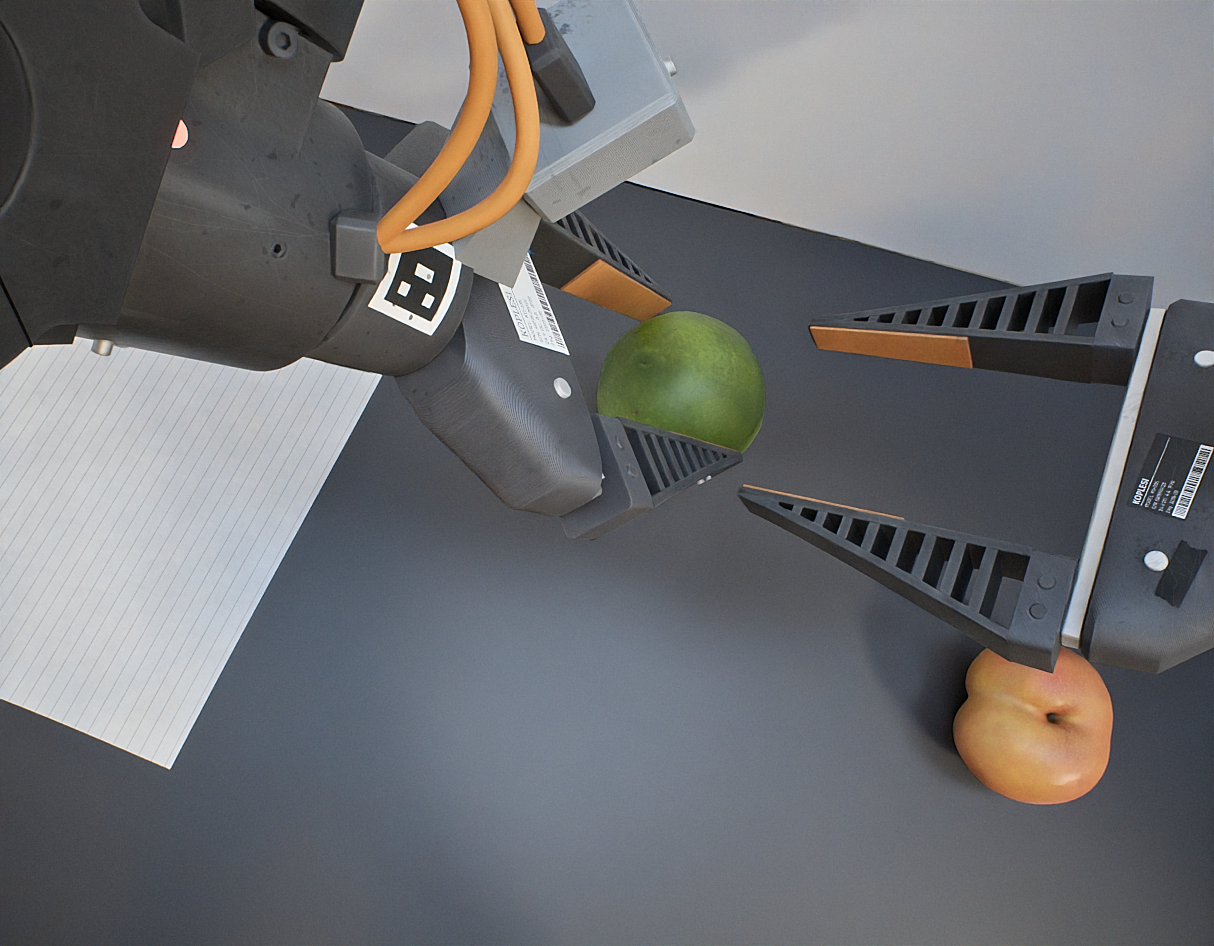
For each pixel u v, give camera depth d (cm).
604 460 22.9
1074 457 57.1
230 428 50.1
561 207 17.2
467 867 45.5
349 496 49.9
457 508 50.6
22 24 7.7
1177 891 50.2
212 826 44.4
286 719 46.3
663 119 15.9
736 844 47.6
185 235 13.3
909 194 53.5
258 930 43.4
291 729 46.2
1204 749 52.8
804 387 55.8
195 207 13.2
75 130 8.7
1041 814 50.3
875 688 51.0
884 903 47.8
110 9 8.5
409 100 55.0
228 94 13.4
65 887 42.8
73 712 44.9
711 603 51.1
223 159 13.4
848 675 51.0
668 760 48.3
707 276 57.1
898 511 54.3
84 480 48.2
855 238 59.1
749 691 50.0
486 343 19.7
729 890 46.9
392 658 47.8
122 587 46.9
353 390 51.7
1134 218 51.2
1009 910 48.6
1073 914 49.0
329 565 48.7
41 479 47.9
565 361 22.5
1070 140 46.4
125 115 9.3
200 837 44.2
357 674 47.3
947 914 48.1
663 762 48.3
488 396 19.6
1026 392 58.0
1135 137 45.2
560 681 48.7
